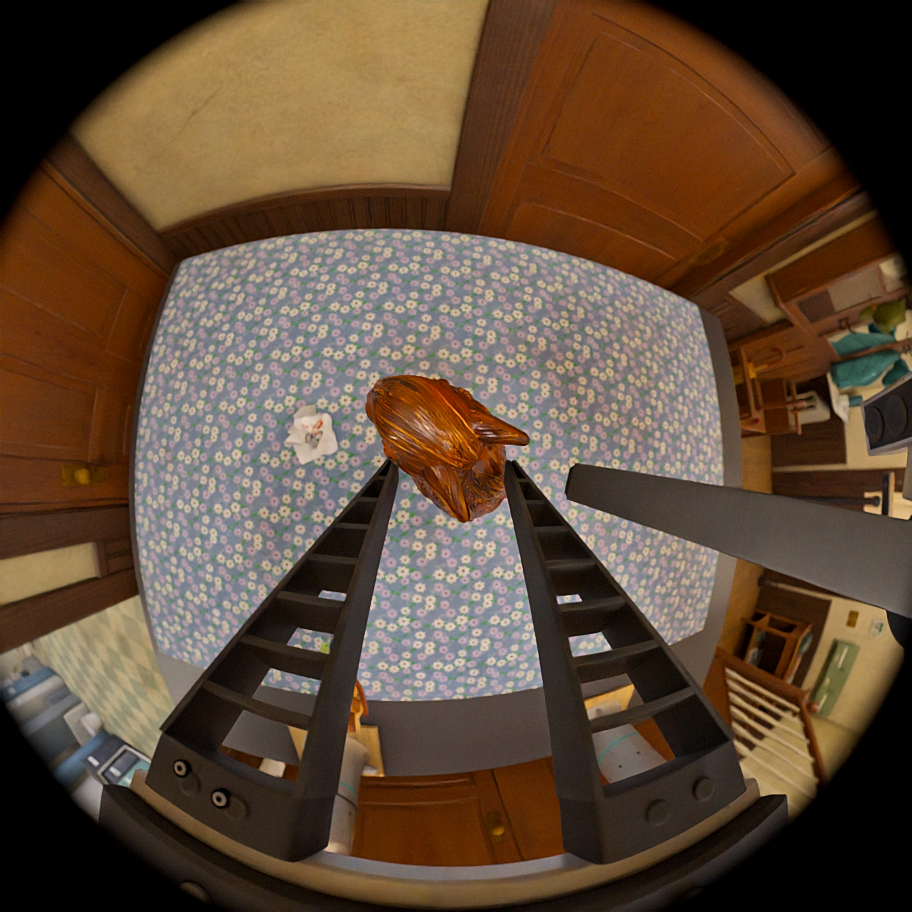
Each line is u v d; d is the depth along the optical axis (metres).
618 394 0.535
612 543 0.517
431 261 0.505
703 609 0.548
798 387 1.139
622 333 0.548
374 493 0.099
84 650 0.931
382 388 0.083
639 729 0.907
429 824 0.546
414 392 0.078
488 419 0.084
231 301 0.455
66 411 0.302
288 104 0.235
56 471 0.277
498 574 0.487
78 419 0.345
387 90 0.251
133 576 0.501
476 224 0.651
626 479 0.062
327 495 0.462
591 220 0.632
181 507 0.424
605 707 0.473
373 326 0.486
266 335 0.462
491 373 0.505
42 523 0.218
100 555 0.390
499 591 0.486
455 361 0.499
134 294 0.450
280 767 0.666
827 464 1.107
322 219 0.604
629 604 0.051
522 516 0.083
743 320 0.769
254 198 0.469
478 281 0.514
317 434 0.450
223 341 0.450
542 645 0.055
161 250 0.479
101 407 0.420
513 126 0.335
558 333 0.526
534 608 0.065
